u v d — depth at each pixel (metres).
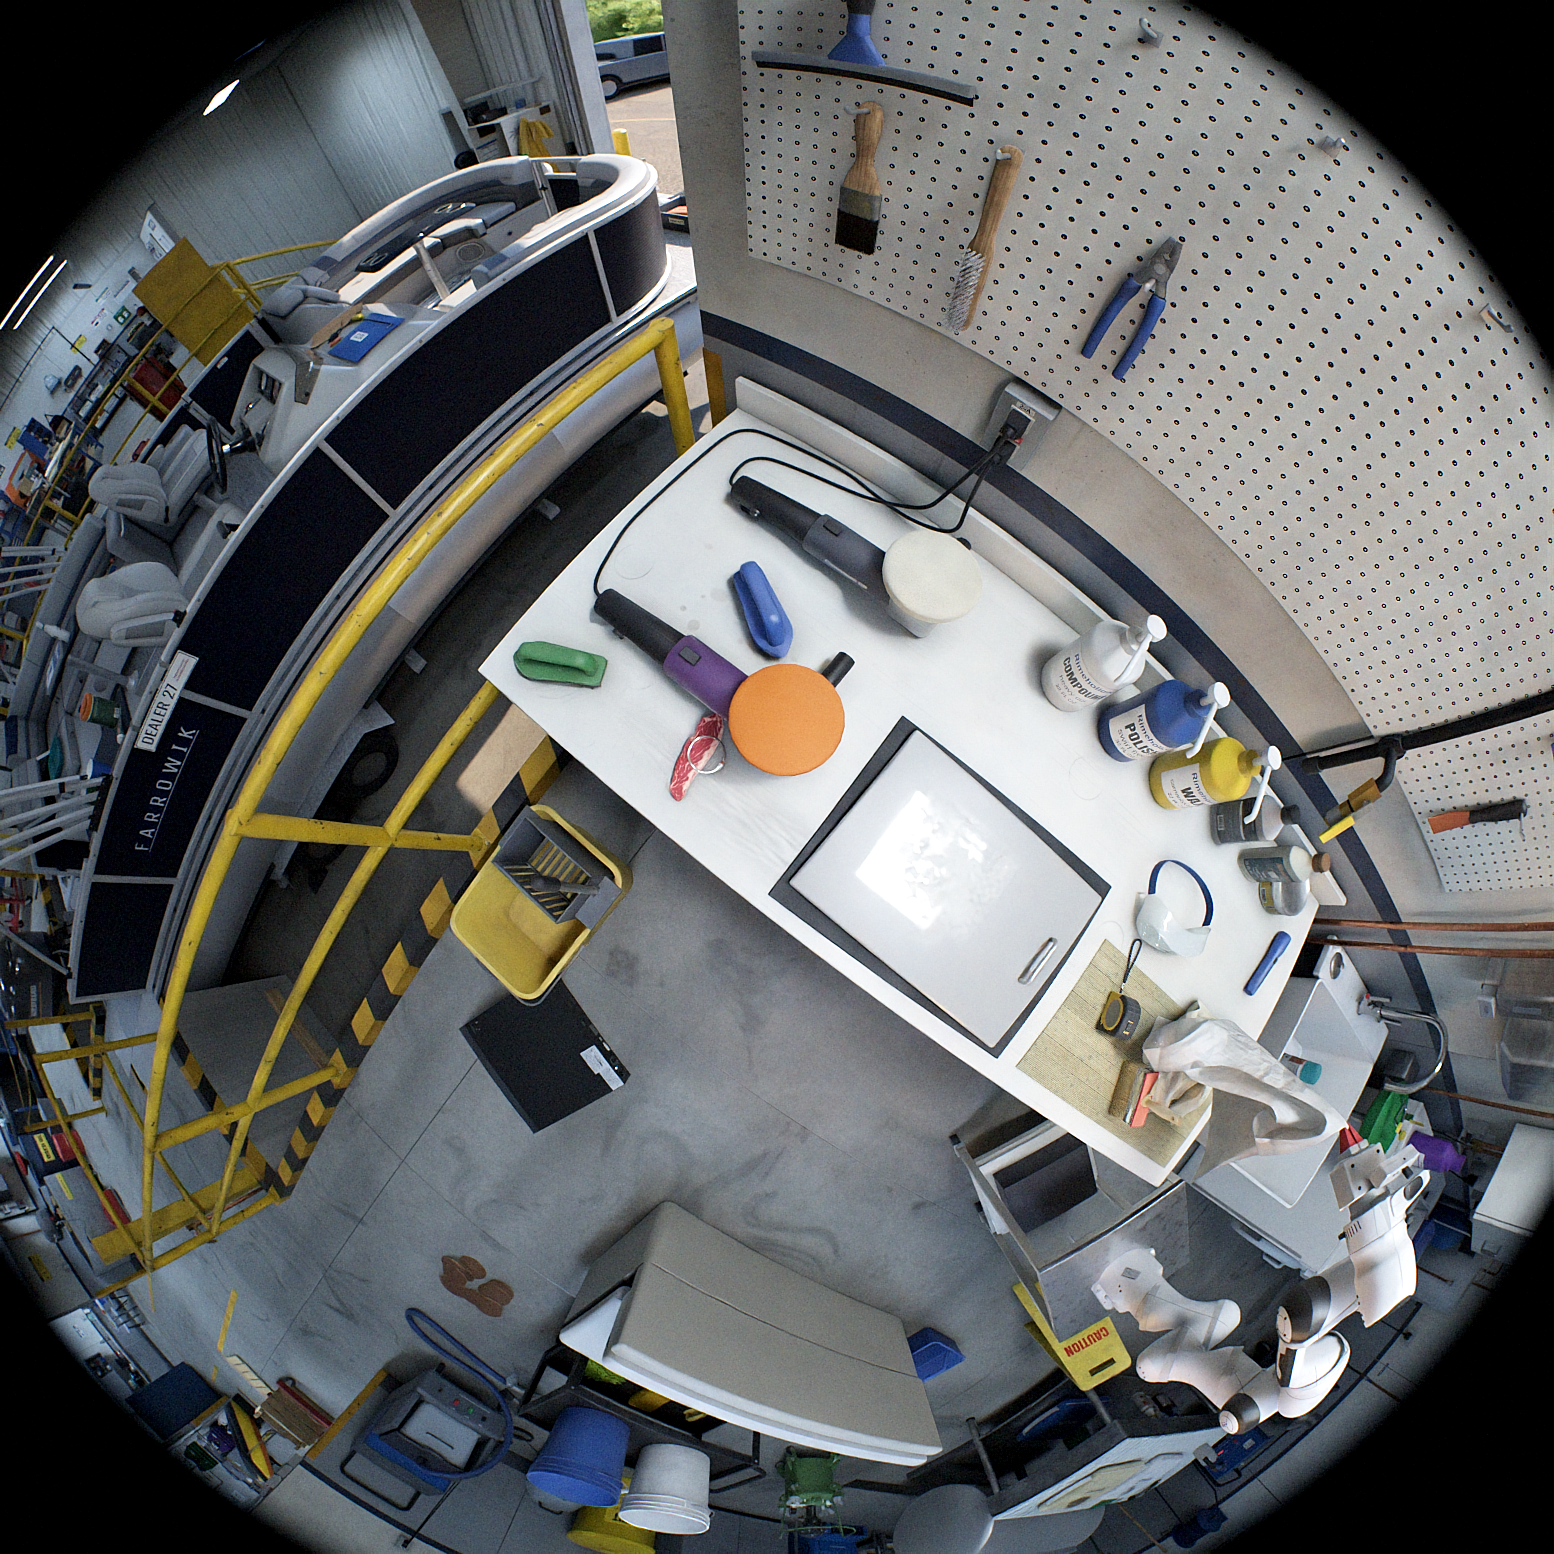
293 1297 1.355
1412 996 0.591
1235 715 0.697
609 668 0.844
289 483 1.292
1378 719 0.414
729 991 1.639
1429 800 0.379
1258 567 0.455
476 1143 1.563
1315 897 0.758
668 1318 0.978
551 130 2.134
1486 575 0.152
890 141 0.278
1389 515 0.243
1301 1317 0.169
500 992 1.643
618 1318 0.955
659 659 0.785
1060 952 0.753
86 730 1.627
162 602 1.160
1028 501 0.705
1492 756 0.233
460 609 3.062
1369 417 0.192
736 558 0.866
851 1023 1.618
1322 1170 0.828
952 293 0.414
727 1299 1.170
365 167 2.788
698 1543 0.753
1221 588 0.548
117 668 1.792
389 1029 1.622
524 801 1.634
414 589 2.237
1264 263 0.162
